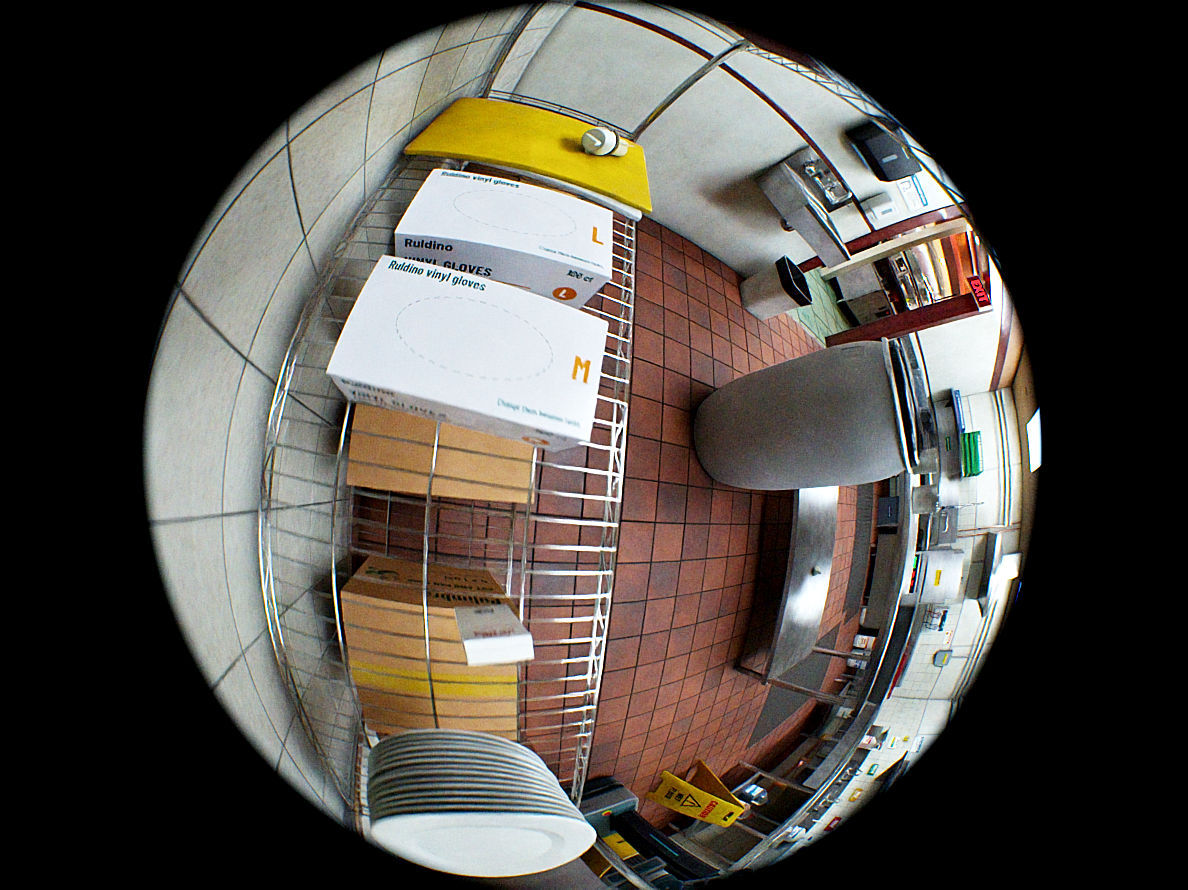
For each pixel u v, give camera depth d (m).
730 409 1.175
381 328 0.220
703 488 1.407
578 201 0.327
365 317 0.213
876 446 0.671
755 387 1.089
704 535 1.386
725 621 1.422
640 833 0.571
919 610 2.124
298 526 0.348
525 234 0.289
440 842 0.087
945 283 2.608
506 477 0.524
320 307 0.311
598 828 0.687
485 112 0.336
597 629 1.108
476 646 0.225
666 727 1.205
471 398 0.254
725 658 1.415
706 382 1.489
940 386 2.088
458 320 0.253
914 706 1.257
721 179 1.091
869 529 2.806
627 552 1.199
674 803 0.950
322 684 0.310
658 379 1.351
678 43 0.321
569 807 0.184
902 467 0.657
